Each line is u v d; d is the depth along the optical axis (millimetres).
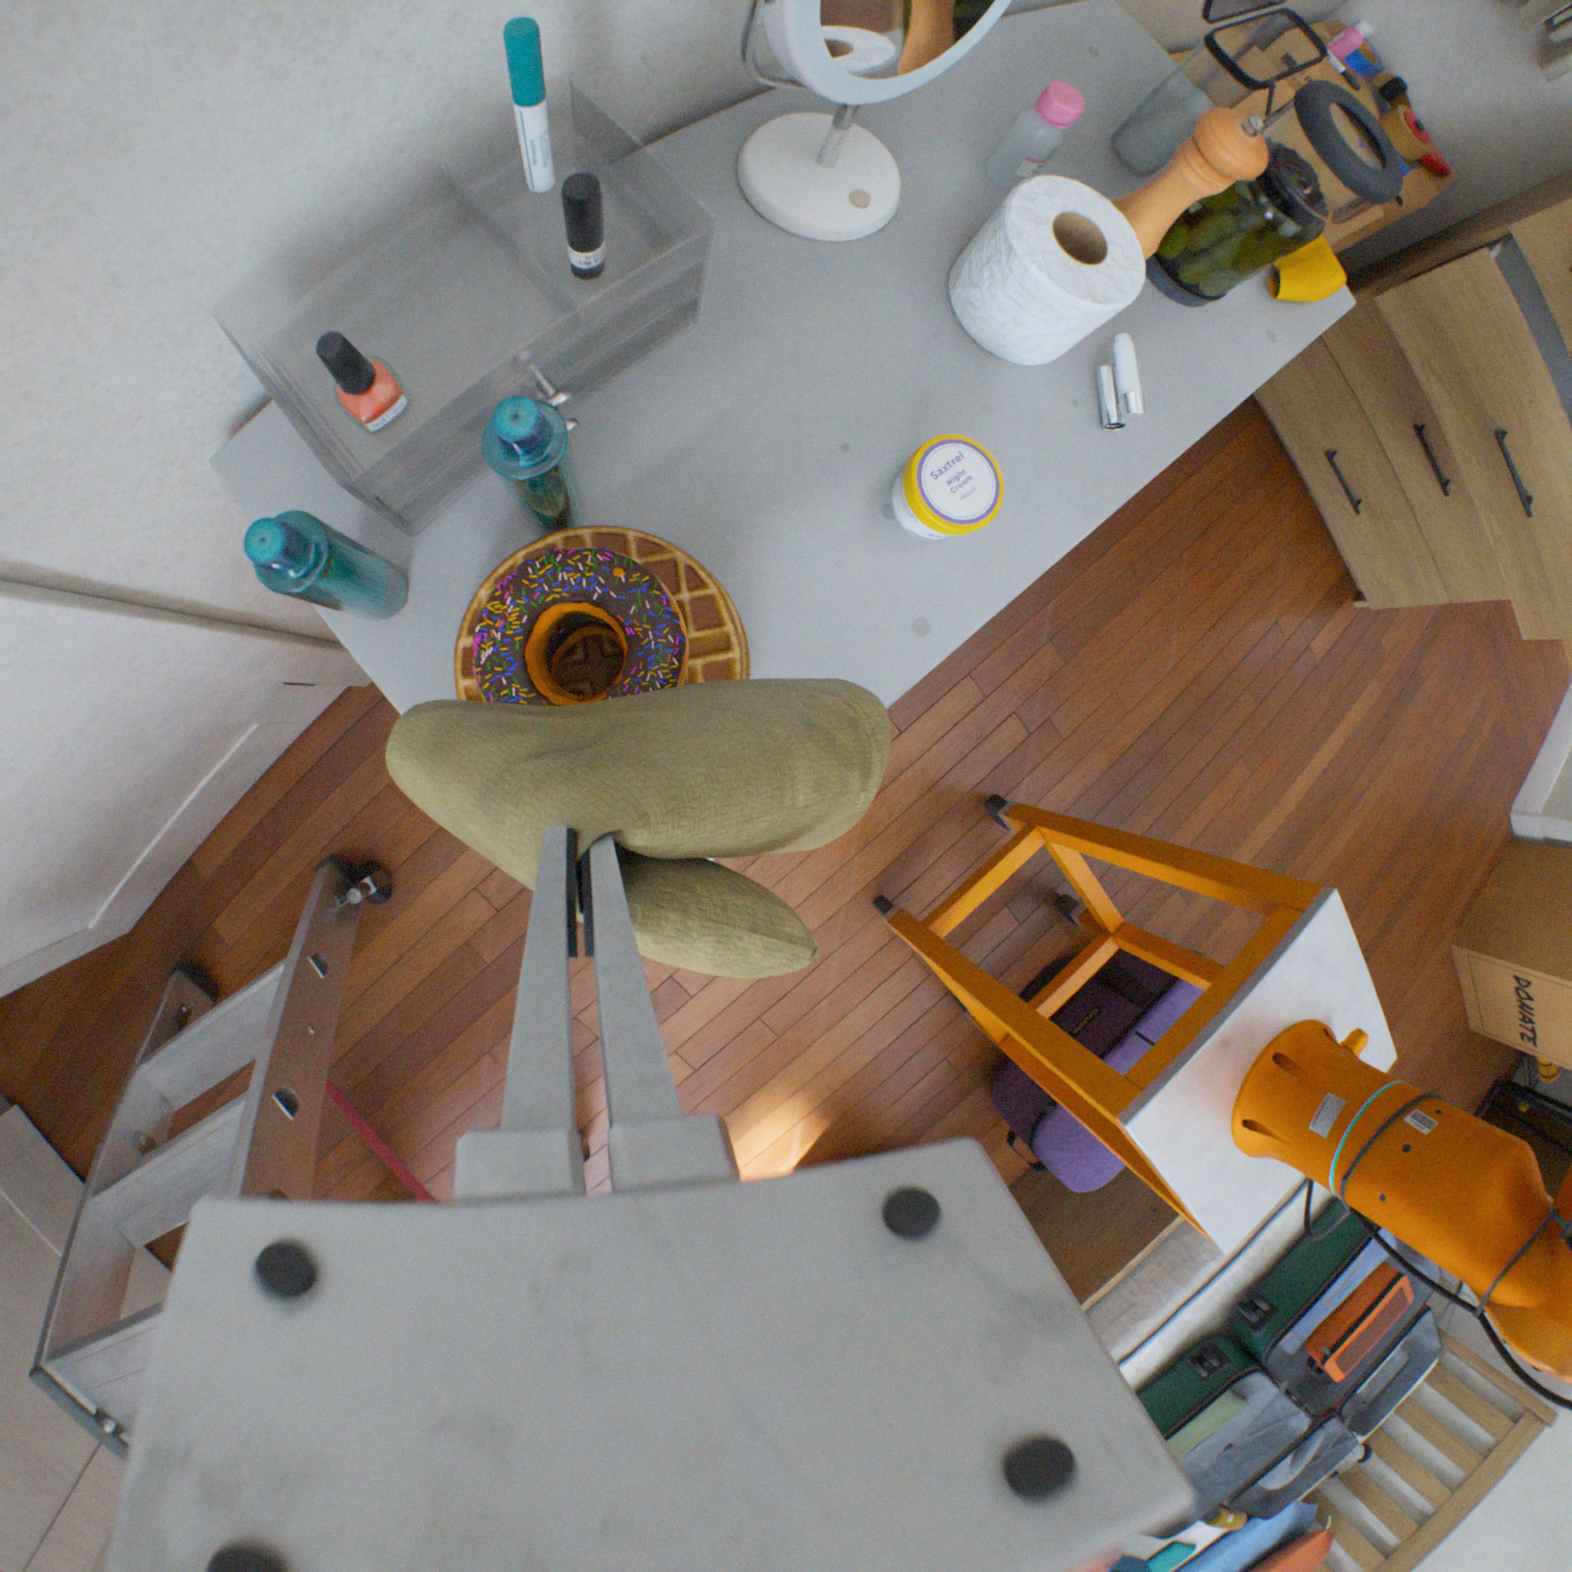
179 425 335
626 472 437
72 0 84
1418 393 998
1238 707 1467
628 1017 109
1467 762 1732
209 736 760
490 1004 1173
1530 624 966
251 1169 524
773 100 421
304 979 795
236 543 499
